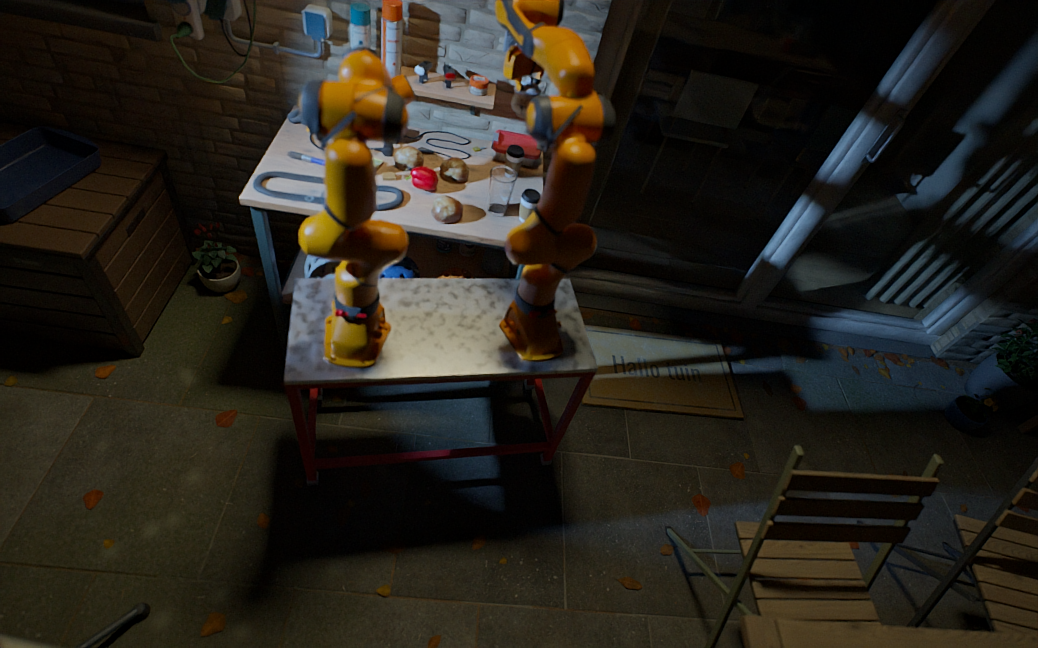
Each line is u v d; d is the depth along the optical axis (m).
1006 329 2.919
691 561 2.073
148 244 2.129
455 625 1.782
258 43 1.857
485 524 2.016
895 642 1.279
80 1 1.819
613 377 2.556
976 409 2.700
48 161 1.951
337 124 1.105
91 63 1.943
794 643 1.234
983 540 1.727
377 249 1.325
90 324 2.030
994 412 2.923
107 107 2.072
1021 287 2.703
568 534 2.052
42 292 1.902
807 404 2.703
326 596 1.763
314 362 1.496
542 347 1.636
